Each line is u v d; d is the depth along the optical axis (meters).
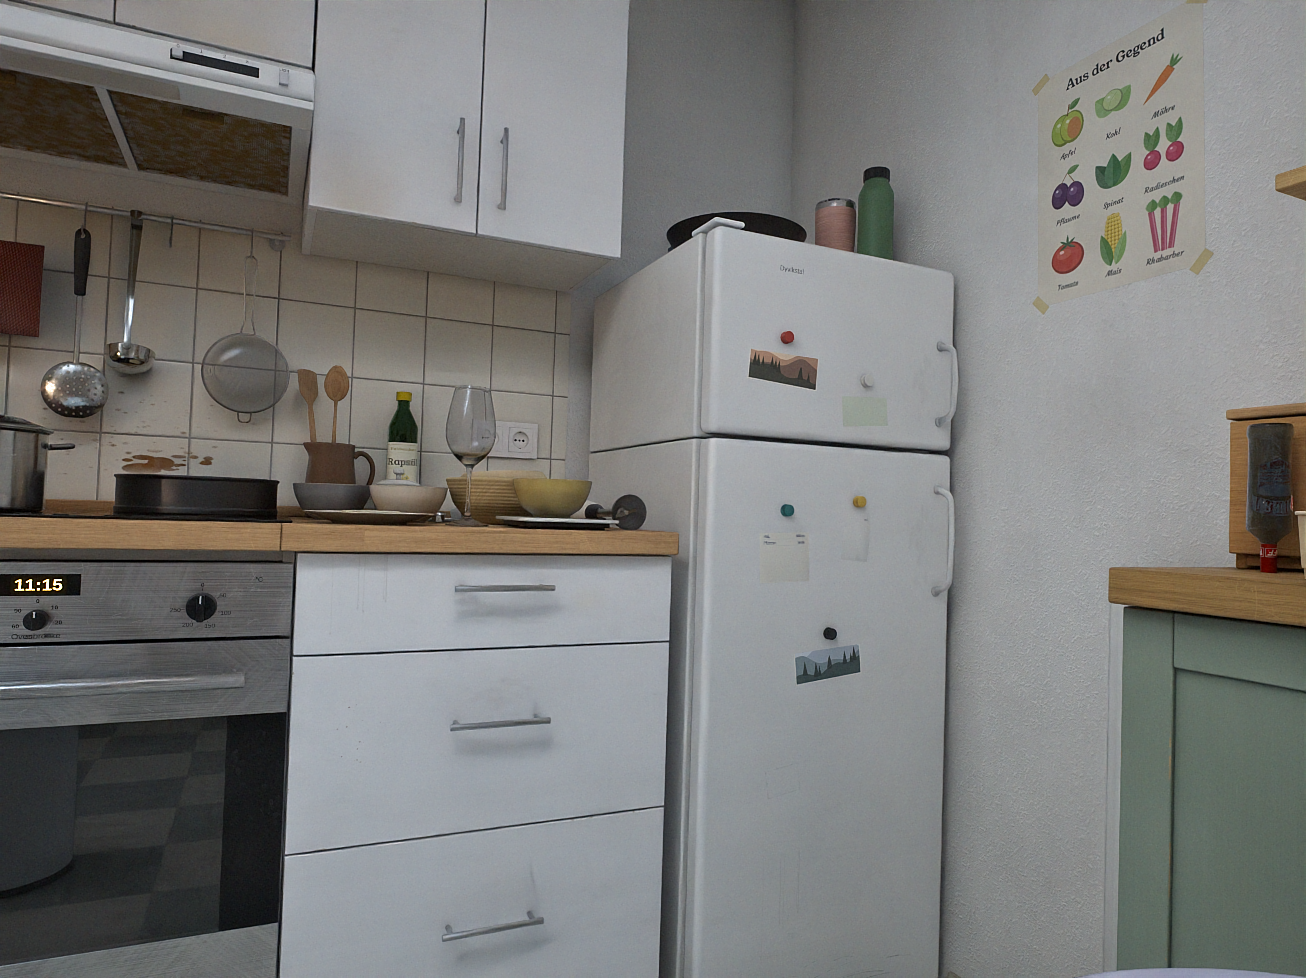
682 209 2.121
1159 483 1.288
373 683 1.219
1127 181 1.357
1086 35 1.438
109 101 1.298
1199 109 1.253
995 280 1.601
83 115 1.360
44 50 1.160
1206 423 1.226
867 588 1.553
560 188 1.645
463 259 1.736
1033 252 1.523
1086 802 1.378
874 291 1.570
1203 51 1.251
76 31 1.173
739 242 1.446
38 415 1.539
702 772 1.405
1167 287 1.289
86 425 1.570
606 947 1.367
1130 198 1.351
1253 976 0.499
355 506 1.521
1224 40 1.224
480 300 1.892
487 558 1.293
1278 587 0.725
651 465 1.635
